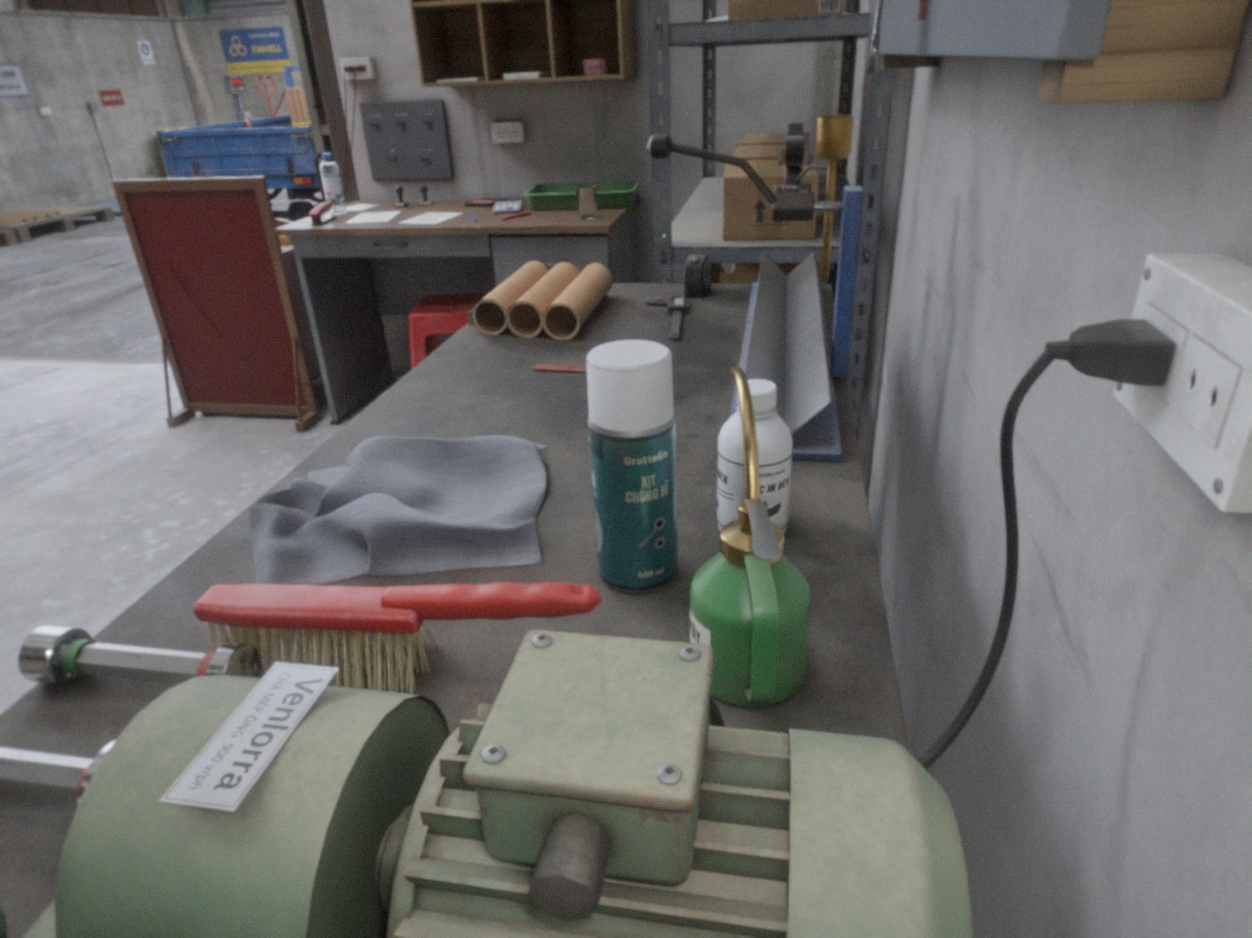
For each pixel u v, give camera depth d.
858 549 0.682
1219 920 0.357
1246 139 0.364
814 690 0.534
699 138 2.956
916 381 1.195
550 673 0.291
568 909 0.240
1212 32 0.370
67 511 2.607
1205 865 0.370
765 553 0.441
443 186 3.211
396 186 3.245
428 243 2.732
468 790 0.301
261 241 2.889
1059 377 0.591
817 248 1.514
